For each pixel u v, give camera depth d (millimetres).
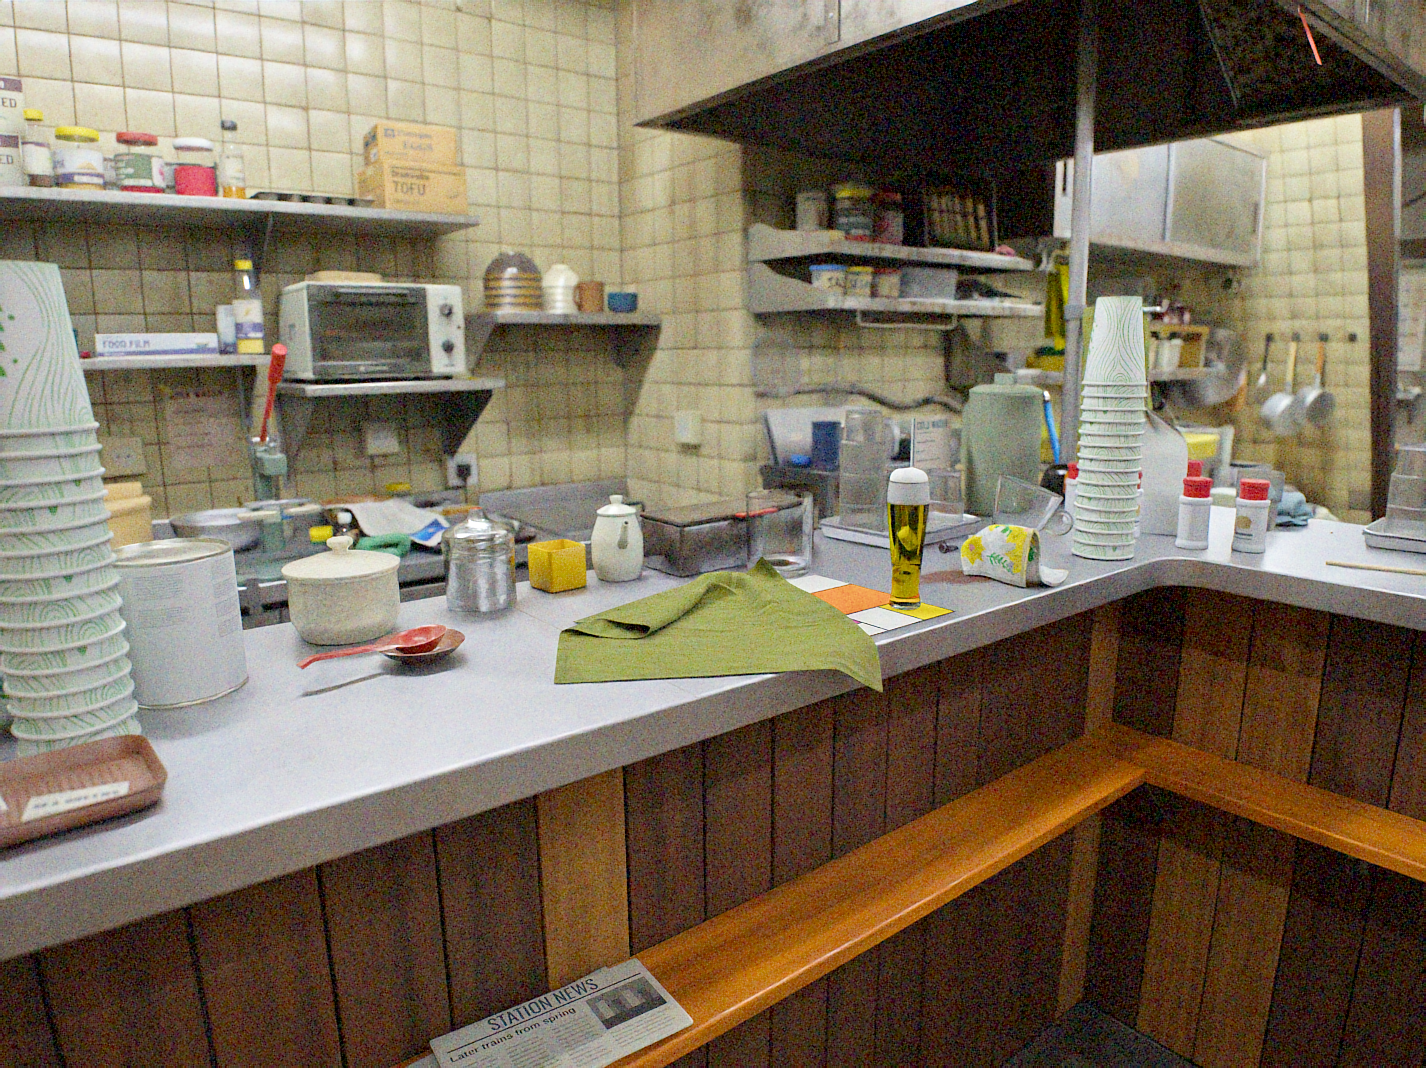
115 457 1986
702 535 1102
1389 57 1504
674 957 883
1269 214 3568
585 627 869
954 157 2724
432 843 738
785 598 989
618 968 849
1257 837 1271
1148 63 2221
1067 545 1250
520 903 799
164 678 686
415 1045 753
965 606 957
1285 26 1803
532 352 2619
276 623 1773
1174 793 1349
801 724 987
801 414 2454
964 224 2401
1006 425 1435
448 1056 737
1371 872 1155
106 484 2012
